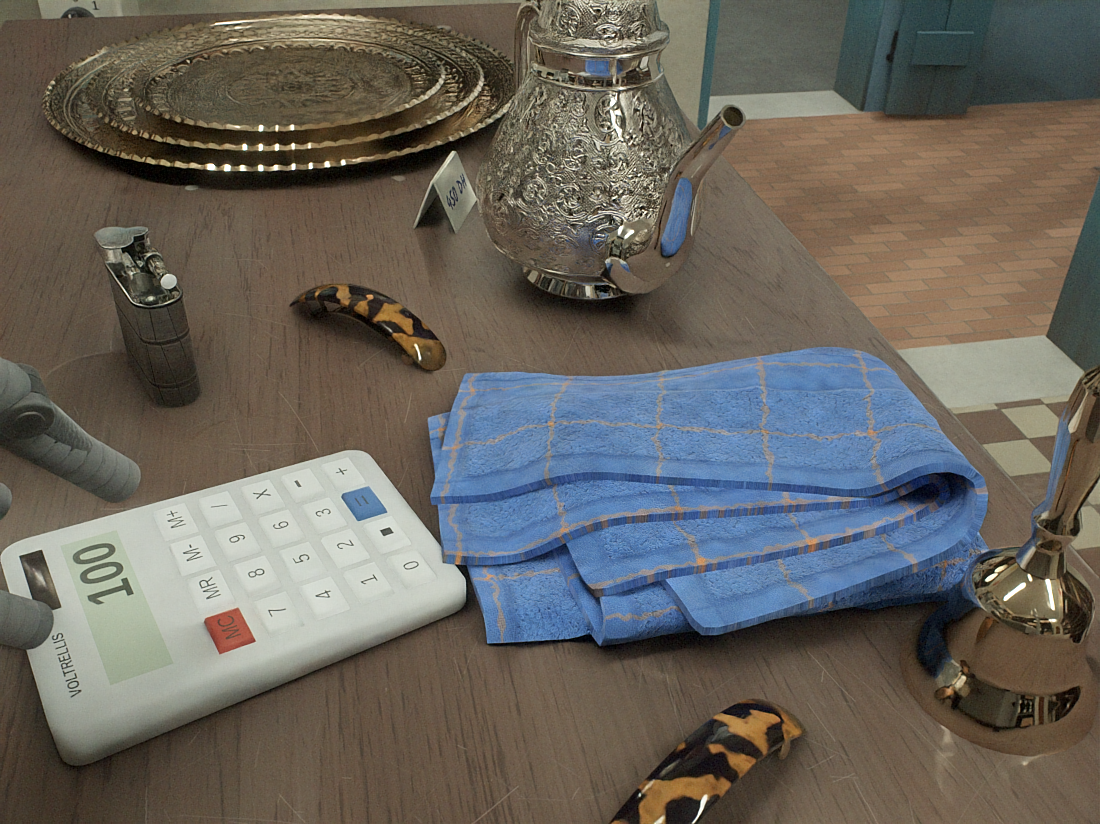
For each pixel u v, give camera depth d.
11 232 0.649
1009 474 1.973
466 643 0.389
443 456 0.455
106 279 0.604
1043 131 3.420
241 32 0.943
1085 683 0.360
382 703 0.366
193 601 0.379
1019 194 3.012
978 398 2.171
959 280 2.586
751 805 0.336
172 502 0.423
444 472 0.446
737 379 0.467
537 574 0.405
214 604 0.376
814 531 0.405
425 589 0.392
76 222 0.662
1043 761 0.352
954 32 3.315
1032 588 0.343
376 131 0.780
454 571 0.401
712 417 0.449
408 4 1.503
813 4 4.613
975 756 0.353
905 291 2.536
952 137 3.361
